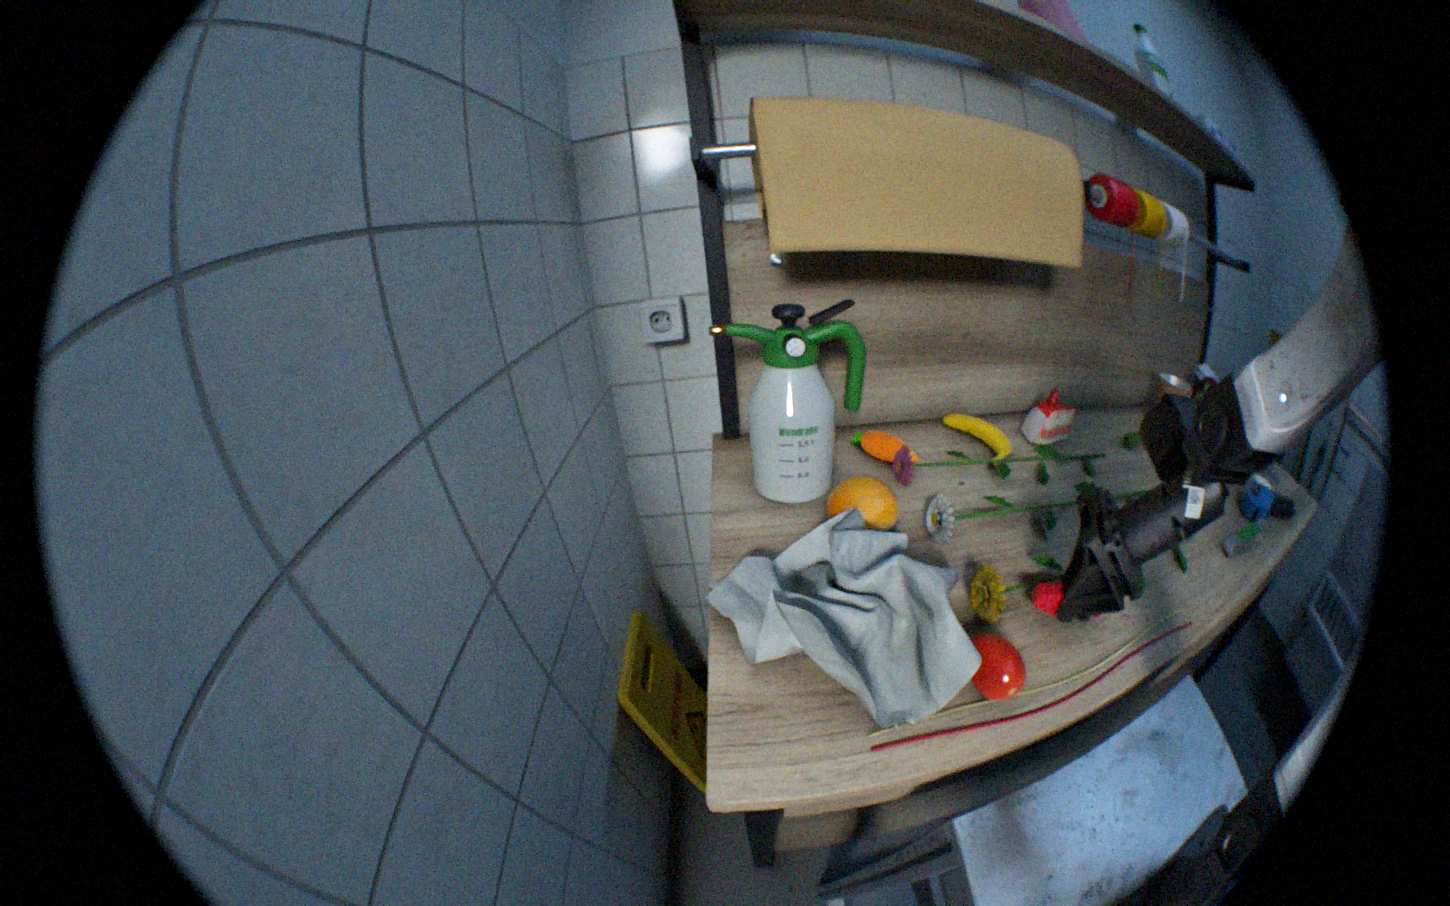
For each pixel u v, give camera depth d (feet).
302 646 0.413
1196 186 1.381
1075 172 1.196
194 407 0.258
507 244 1.261
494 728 0.911
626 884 1.386
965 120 1.217
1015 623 1.095
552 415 1.646
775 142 1.301
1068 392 2.304
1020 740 0.749
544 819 0.980
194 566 0.235
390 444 0.733
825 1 1.107
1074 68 1.017
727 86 1.694
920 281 2.039
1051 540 1.376
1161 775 0.381
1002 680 0.817
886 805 2.121
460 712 0.794
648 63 1.617
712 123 1.803
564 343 1.811
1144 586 1.005
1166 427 0.729
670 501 2.926
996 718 0.835
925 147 1.262
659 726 2.173
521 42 1.087
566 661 1.478
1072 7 0.930
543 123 1.450
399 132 0.626
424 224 0.806
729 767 0.878
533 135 1.370
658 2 1.406
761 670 1.144
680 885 2.147
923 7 0.997
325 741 0.382
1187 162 1.300
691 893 2.079
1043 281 1.964
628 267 2.191
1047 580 1.115
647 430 2.669
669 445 2.719
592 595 1.884
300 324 0.473
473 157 0.974
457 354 1.001
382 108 0.539
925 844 0.671
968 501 1.701
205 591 0.246
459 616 0.896
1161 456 0.733
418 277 0.812
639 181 1.960
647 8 1.426
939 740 0.834
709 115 1.780
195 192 0.167
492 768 0.836
